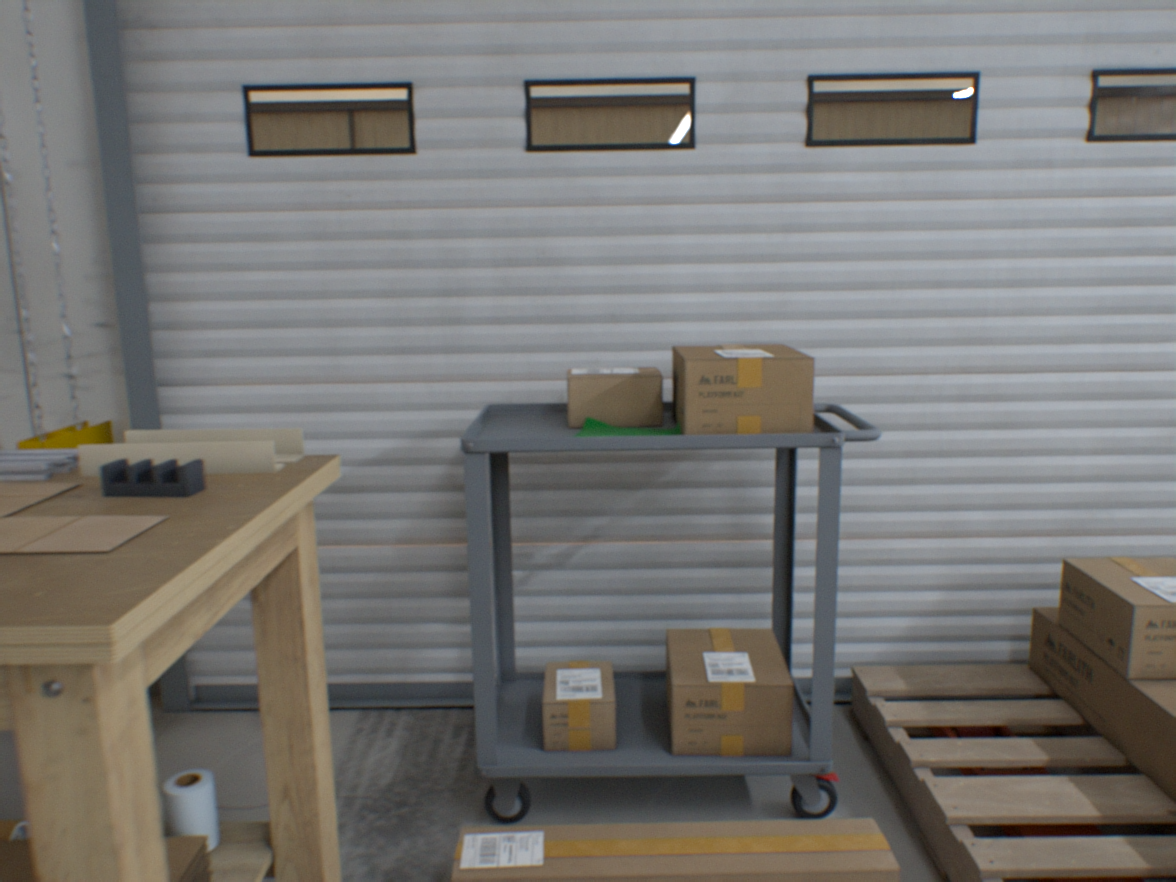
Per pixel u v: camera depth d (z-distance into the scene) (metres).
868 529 2.477
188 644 1.094
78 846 0.931
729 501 2.464
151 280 2.373
